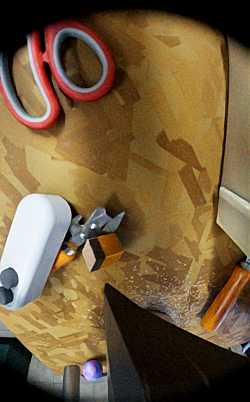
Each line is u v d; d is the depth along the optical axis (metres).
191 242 0.185
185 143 0.138
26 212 0.119
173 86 0.118
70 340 0.253
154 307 0.232
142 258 0.188
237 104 0.110
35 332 0.236
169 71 0.113
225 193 0.136
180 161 0.144
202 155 0.143
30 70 0.104
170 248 0.186
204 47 0.107
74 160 0.135
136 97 0.119
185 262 0.198
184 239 0.182
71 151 0.132
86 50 0.102
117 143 0.132
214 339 0.308
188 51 0.108
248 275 0.192
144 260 0.190
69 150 0.131
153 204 0.160
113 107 0.121
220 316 0.208
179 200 0.161
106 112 0.122
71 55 0.103
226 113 0.130
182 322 0.260
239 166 0.121
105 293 0.074
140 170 0.144
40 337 0.244
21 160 0.130
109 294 0.072
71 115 0.120
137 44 0.104
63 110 0.118
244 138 0.111
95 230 0.151
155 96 0.120
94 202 0.153
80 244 0.157
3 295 0.122
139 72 0.112
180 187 0.155
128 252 0.182
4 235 0.158
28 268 0.121
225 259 0.204
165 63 0.111
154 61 0.110
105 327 0.074
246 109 0.103
